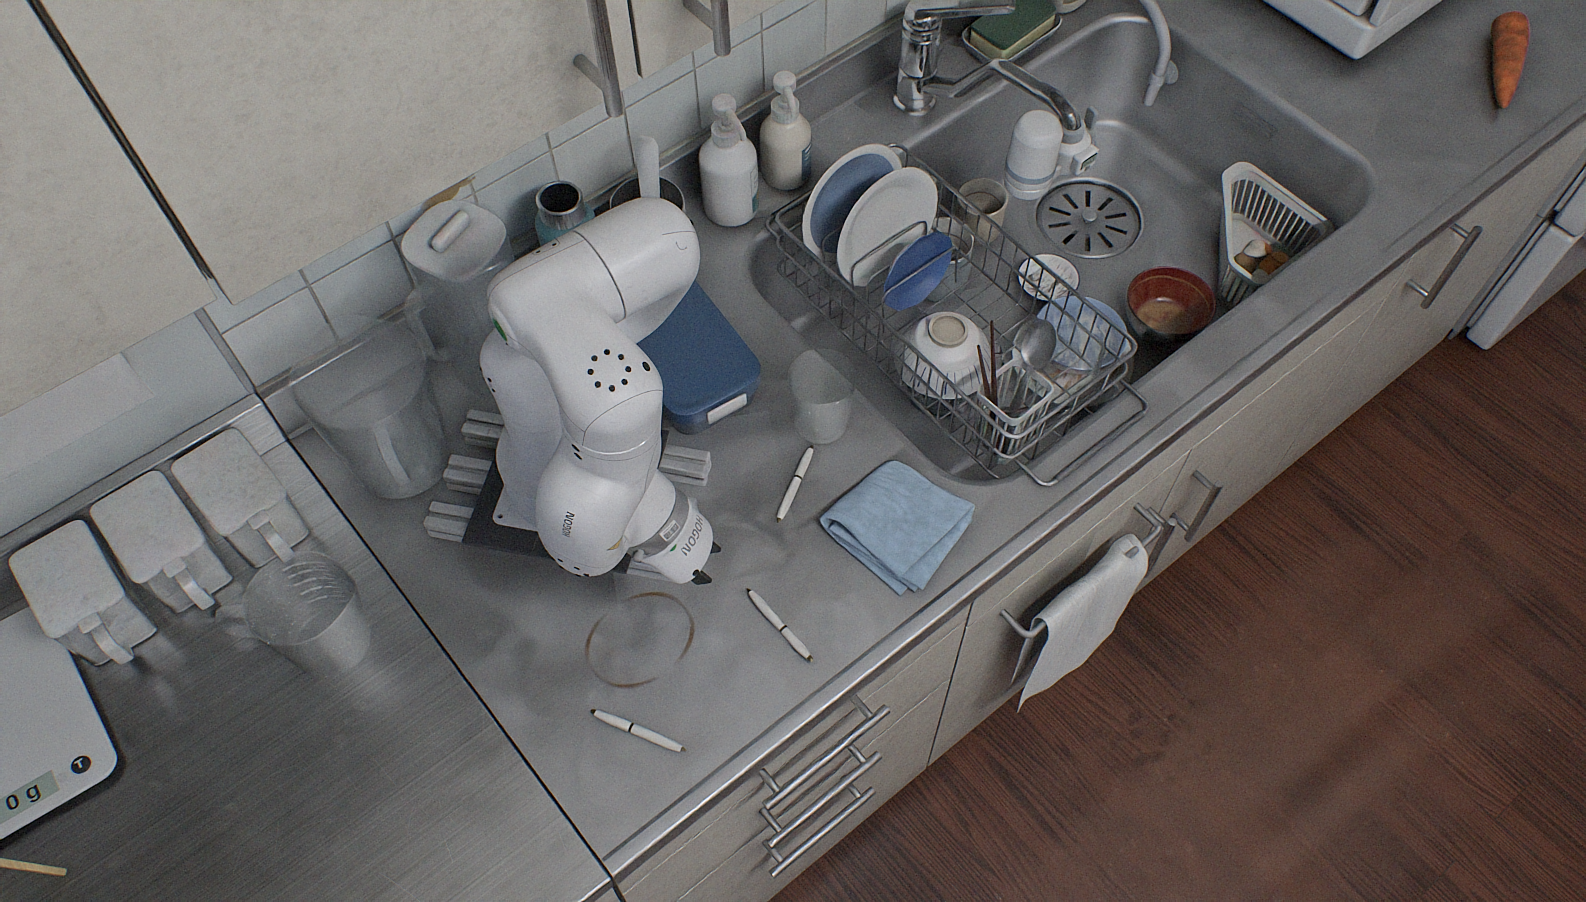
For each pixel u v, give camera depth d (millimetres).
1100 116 1967
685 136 1600
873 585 1386
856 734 1398
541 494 1072
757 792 1461
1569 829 2087
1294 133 1747
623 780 1281
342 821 1263
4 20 632
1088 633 1773
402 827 1260
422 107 837
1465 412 2488
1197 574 2319
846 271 1573
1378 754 2150
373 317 1462
